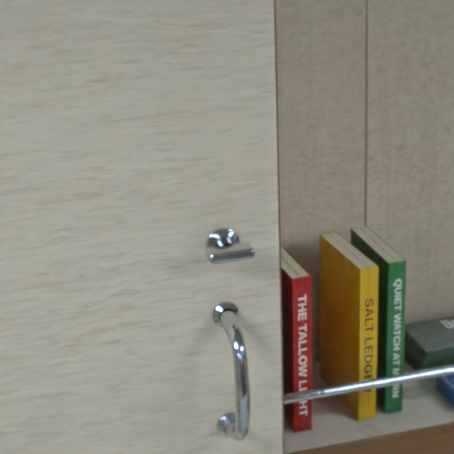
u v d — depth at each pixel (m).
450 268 1.300
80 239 0.769
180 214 0.783
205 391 0.836
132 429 0.830
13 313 0.773
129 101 0.745
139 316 0.800
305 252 1.240
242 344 0.789
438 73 1.212
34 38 0.714
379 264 1.136
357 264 1.111
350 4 1.157
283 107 1.175
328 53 1.169
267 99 0.772
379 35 1.178
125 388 0.817
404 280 1.121
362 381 1.067
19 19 0.707
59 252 0.768
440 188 1.260
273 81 0.769
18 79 0.720
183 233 0.788
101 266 0.780
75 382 0.804
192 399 0.836
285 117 1.180
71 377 0.802
